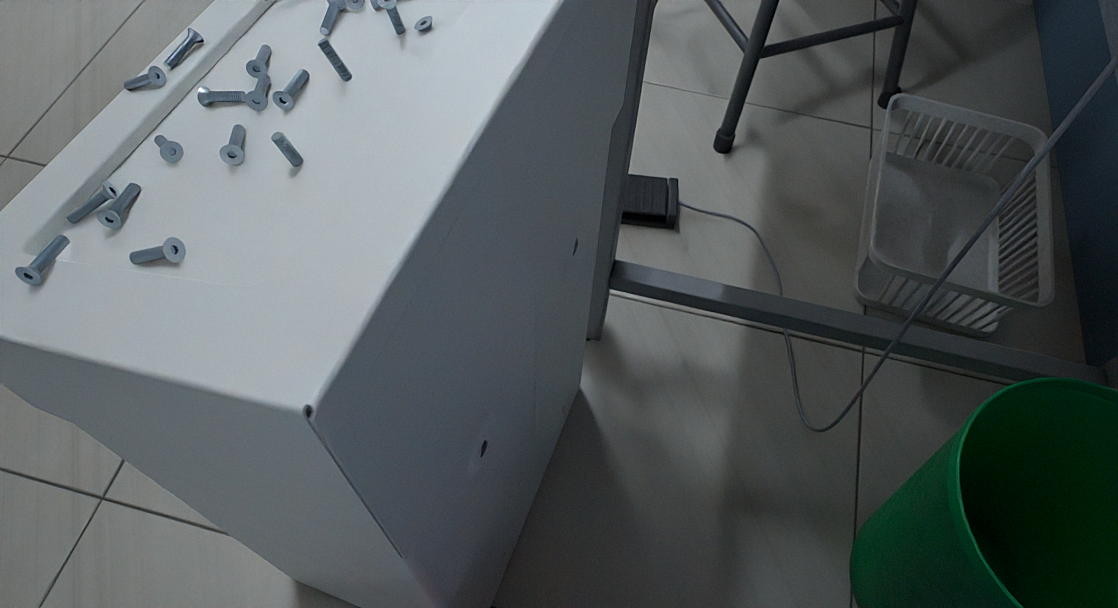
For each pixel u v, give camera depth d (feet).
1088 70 3.482
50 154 3.344
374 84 0.986
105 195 0.981
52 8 3.873
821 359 2.954
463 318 0.981
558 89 1.069
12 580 2.389
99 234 0.957
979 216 3.367
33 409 2.702
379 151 0.839
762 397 2.856
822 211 3.354
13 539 2.457
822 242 3.261
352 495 0.837
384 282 0.699
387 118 0.879
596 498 2.622
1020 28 4.120
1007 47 4.027
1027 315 3.105
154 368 0.718
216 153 0.998
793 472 2.702
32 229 0.970
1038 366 2.430
